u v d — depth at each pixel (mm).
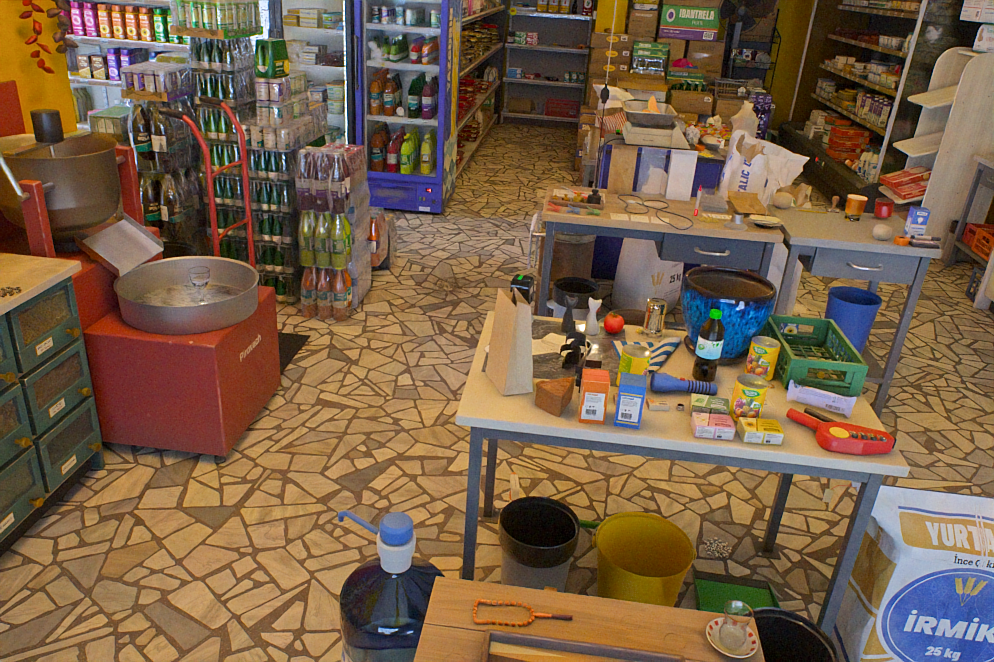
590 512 2748
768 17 9041
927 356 4141
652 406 1924
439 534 2591
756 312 2070
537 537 2373
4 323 2191
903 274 3210
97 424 2696
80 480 2727
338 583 2357
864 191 6098
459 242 5352
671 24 8001
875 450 1801
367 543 2527
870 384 3797
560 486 2876
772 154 5044
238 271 3075
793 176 5103
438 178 5717
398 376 3560
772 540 2586
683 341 2310
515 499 2305
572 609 1654
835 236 3202
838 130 7120
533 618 1614
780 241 3179
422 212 5943
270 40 3678
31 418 2361
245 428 2993
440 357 3762
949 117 5310
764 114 7661
